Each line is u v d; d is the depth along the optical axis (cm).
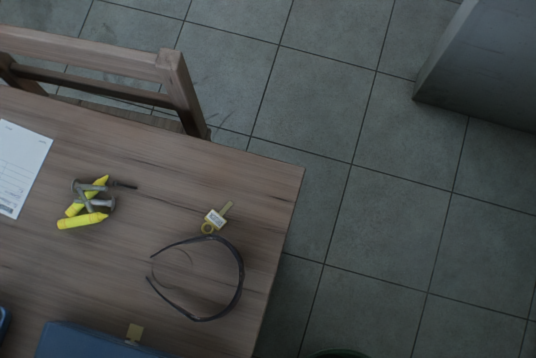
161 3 192.4
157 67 95.0
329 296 174.1
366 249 176.7
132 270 100.4
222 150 104.4
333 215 178.7
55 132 105.2
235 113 184.9
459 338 171.4
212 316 97.8
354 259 176.1
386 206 179.2
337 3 192.1
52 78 117.1
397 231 177.7
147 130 105.1
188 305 99.3
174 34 190.2
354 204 179.3
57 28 190.9
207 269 100.4
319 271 175.5
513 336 171.4
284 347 171.3
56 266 100.5
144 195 102.9
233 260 100.7
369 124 184.1
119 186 103.2
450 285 174.5
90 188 100.4
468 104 175.9
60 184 103.3
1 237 101.5
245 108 185.2
